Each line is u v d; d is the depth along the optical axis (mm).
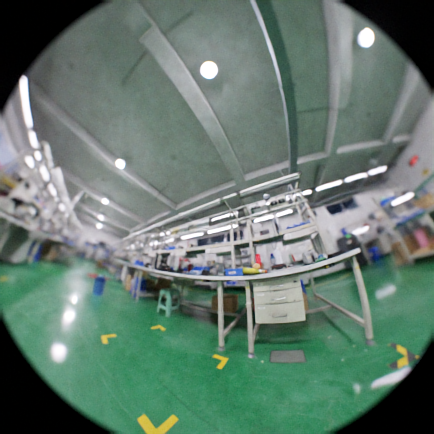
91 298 657
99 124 1014
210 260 4929
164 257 2662
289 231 1192
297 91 934
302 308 475
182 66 606
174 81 782
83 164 1607
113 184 2671
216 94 1181
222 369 293
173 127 1652
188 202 3618
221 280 917
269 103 1262
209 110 1276
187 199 3769
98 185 2521
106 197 3133
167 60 479
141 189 2760
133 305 1100
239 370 277
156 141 1846
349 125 1054
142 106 1113
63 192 866
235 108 1415
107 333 306
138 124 1397
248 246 1563
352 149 1364
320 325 502
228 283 3609
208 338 686
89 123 863
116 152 1769
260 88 1042
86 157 1486
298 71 615
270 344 503
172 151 2146
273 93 1082
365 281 744
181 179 2953
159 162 2352
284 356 320
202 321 1089
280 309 550
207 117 1382
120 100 841
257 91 1098
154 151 2054
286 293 597
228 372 265
